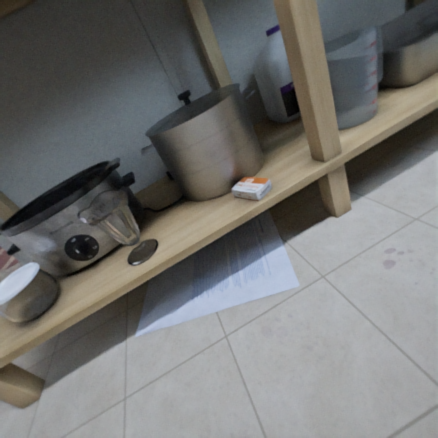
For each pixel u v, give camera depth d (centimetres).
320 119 46.6
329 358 37.8
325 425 32.2
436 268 41.2
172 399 43.2
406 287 40.9
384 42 82.9
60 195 70.1
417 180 57.9
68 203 51.7
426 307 37.5
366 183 64.6
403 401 30.9
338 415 32.4
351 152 50.8
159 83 84.9
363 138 52.0
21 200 87.7
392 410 30.7
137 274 49.1
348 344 38.2
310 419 33.3
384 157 69.7
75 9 70.8
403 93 59.9
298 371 38.3
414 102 54.4
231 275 59.9
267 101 80.8
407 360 33.7
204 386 42.6
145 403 44.8
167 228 58.6
